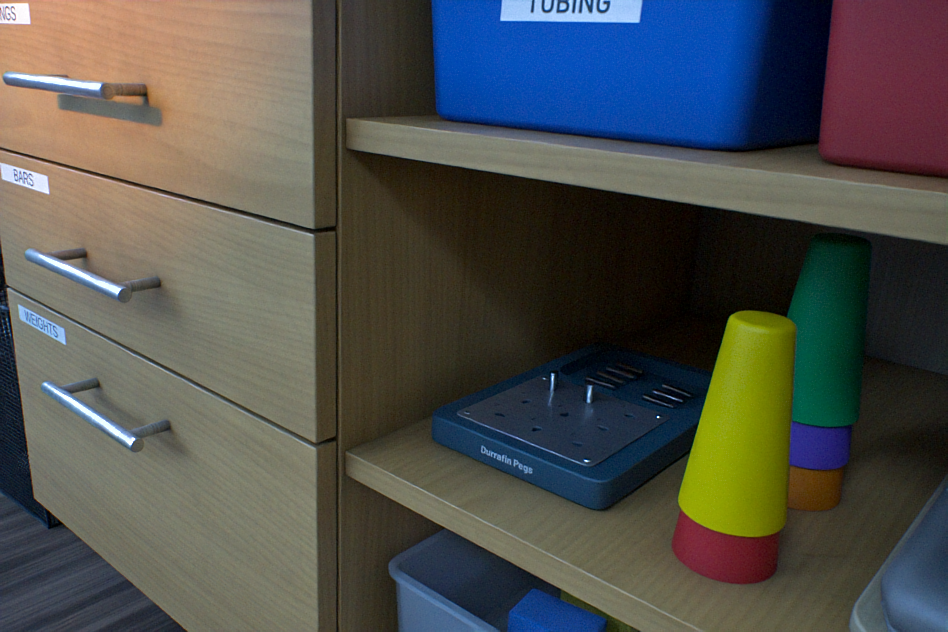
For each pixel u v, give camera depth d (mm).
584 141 434
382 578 649
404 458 575
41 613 917
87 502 858
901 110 347
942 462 609
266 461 608
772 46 400
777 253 878
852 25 351
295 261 535
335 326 549
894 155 353
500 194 645
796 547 490
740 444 434
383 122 491
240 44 527
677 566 466
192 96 575
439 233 602
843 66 358
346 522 601
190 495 700
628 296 842
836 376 506
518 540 486
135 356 716
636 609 438
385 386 598
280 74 506
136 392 729
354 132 508
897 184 321
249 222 560
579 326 783
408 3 527
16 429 1045
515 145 428
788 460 445
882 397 728
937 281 782
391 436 607
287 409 576
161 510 744
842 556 483
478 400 620
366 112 522
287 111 509
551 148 414
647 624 435
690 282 947
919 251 787
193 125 582
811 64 447
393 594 665
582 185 406
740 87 398
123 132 650
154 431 687
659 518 514
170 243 636
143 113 624
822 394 509
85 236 733
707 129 411
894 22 340
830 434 518
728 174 356
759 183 348
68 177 731
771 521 444
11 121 789
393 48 526
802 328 511
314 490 574
